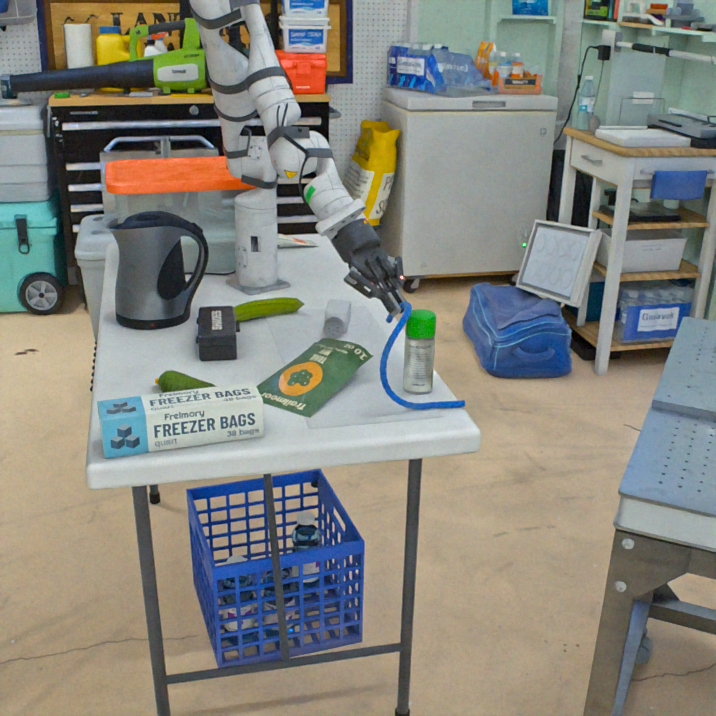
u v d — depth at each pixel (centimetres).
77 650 198.0
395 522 249.4
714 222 330.3
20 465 272.5
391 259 157.2
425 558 234.1
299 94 382.9
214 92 172.9
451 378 340.7
